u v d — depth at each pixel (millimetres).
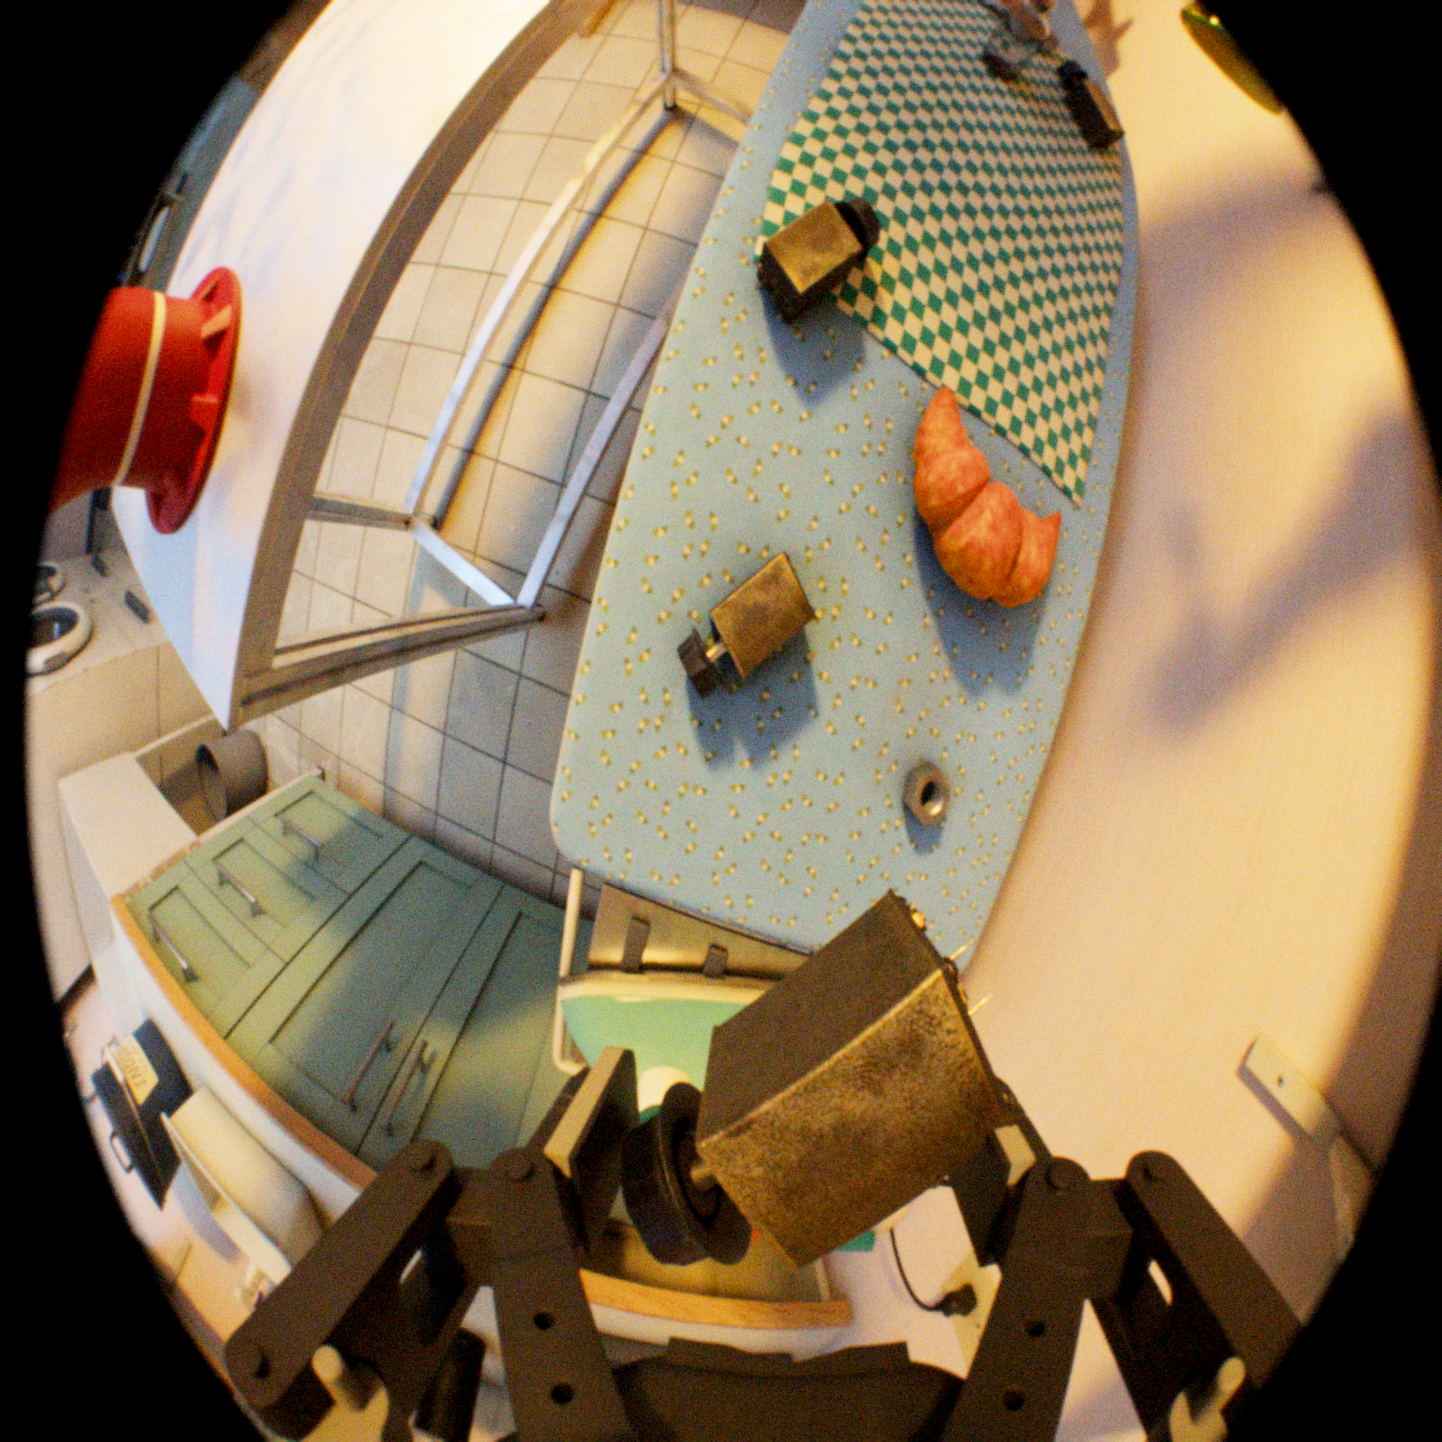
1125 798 406
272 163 133
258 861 693
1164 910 325
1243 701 274
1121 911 377
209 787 907
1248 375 252
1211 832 290
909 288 260
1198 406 334
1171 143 280
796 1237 71
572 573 1119
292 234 166
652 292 999
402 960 780
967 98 223
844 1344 508
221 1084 336
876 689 312
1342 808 152
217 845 617
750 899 332
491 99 195
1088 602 317
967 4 192
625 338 1018
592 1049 288
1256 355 234
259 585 232
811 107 224
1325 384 144
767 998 101
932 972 69
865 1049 69
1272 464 235
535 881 1264
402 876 957
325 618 1050
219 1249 281
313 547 1004
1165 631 383
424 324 933
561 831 310
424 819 1197
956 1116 69
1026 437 285
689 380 263
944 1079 69
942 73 217
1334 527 163
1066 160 235
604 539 1112
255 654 253
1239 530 285
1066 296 264
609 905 335
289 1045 478
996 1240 59
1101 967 382
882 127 230
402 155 174
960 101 224
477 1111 623
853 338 266
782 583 258
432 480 1027
